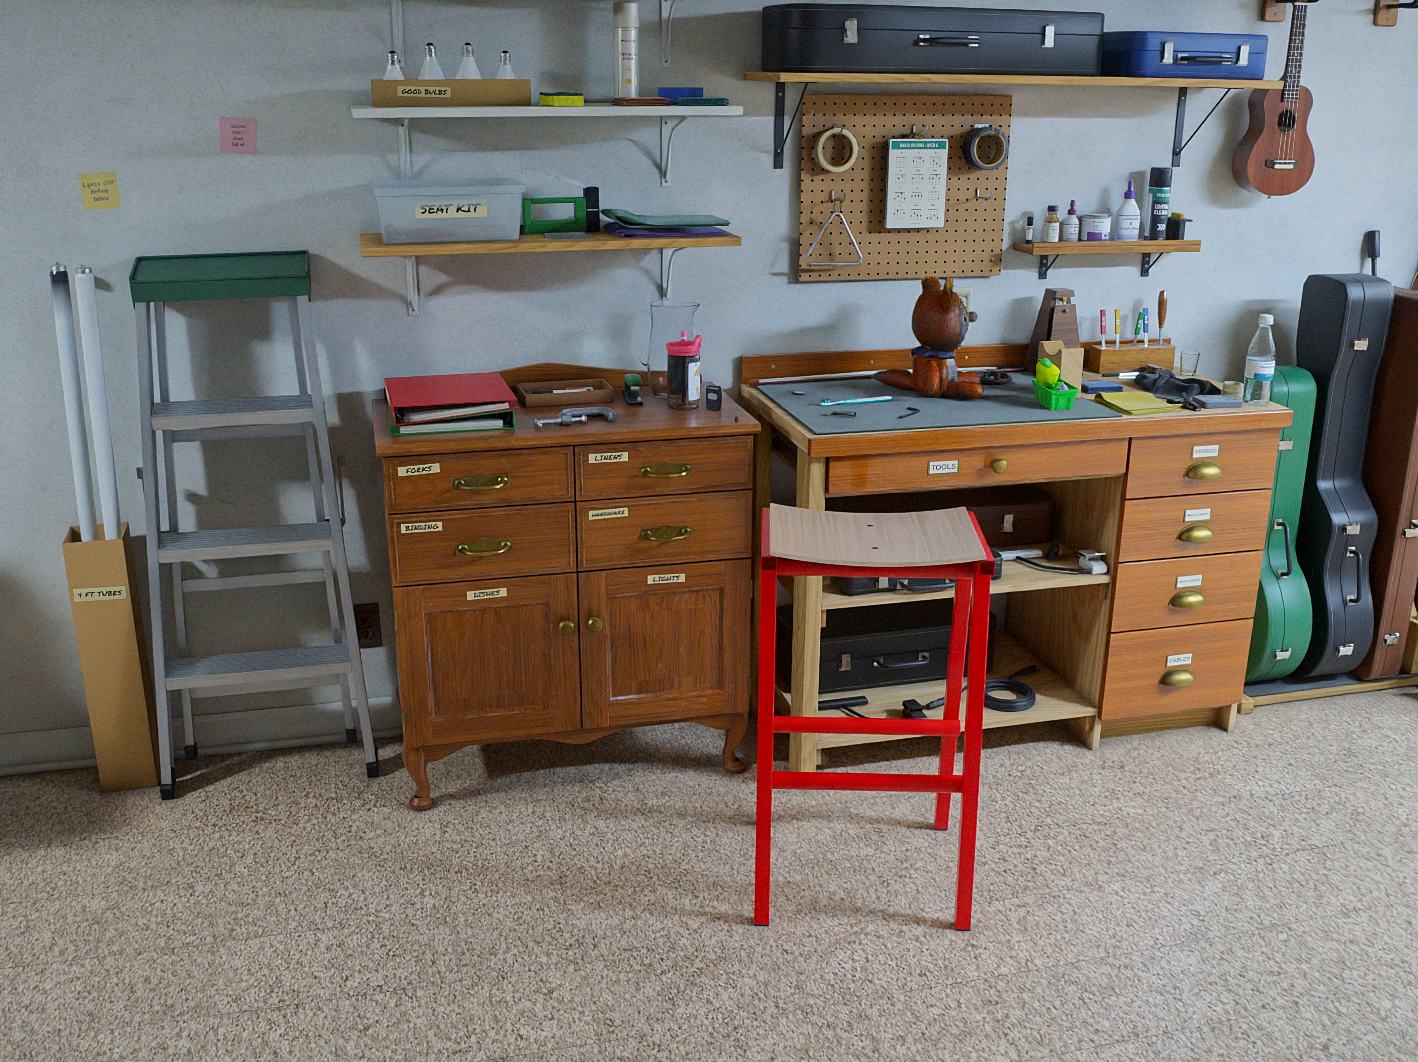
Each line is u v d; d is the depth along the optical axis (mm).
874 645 3430
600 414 3037
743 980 2547
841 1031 2411
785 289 3376
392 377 3124
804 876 2879
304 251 3048
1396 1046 2360
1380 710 3626
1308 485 3595
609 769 3313
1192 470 3190
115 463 3106
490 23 3010
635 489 2982
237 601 3279
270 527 3127
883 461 2993
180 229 2983
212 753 3357
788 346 3425
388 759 3350
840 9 2910
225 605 3275
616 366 3331
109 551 3007
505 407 2931
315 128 2988
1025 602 3710
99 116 2870
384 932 2678
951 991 2517
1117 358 3549
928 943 2658
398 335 3176
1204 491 3229
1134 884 2850
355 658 3184
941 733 2898
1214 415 3145
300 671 3156
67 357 2939
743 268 3332
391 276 3130
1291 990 2512
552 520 2956
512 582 2979
